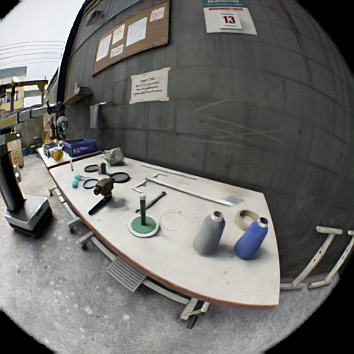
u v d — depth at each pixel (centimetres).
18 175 160.8
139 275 61.0
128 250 24.3
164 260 22.4
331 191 19.2
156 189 52.6
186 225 33.3
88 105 113.5
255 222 19.5
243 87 43.4
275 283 9.7
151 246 26.1
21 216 65.8
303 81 21.0
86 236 86.6
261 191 51.0
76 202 38.4
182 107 64.0
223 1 20.3
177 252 24.5
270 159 45.3
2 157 54.7
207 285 15.6
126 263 68.8
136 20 54.3
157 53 60.0
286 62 23.2
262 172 49.1
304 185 34.1
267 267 14.9
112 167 73.7
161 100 69.1
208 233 21.3
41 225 84.5
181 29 45.7
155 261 22.1
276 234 47.0
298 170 36.0
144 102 76.1
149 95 72.5
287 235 41.8
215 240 21.1
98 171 60.9
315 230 26.2
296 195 37.9
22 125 320.6
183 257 23.1
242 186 56.9
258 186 51.6
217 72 47.6
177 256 23.5
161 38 53.2
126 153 97.6
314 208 28.9
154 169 74.1
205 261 21.5
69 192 43.5
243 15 21.3
